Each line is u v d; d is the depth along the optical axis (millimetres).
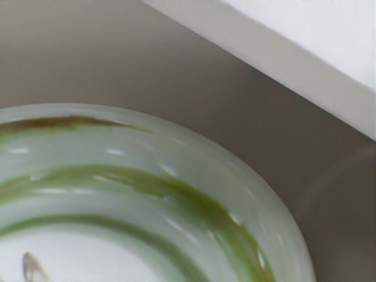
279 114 237
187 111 237
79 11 266
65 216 196
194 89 243
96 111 199
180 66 250
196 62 251
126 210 197
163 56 253
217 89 243
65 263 188
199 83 245
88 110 199
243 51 53
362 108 52
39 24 261
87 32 259
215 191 192
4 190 198
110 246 192
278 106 240
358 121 54
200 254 189
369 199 217
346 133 233
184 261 189
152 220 195
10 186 198
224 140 229
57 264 188
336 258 203
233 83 245
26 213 196
